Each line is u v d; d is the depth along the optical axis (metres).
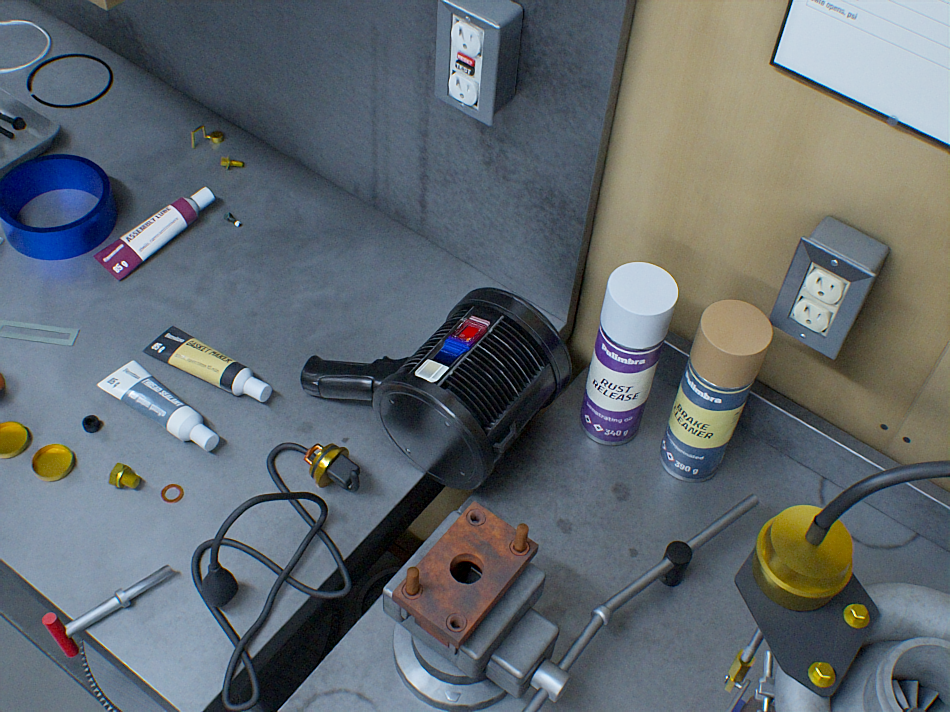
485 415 1.097
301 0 1.250
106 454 1.175
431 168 1.292
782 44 0.931
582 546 1.141
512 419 1.112
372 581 1.861
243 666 1.046
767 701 0.797
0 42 1.563
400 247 1.374
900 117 0.906
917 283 1.007
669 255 1.176
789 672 0.752
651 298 1.062
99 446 1.180
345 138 1.358
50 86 1.514
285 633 1.087
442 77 1.115
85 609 1.071
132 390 1.203
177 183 1.418
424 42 1.171
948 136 0.891
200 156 1.449
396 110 1.267
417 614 0.930
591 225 1.209
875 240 0.995
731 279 1.143
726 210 1.091
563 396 1.252
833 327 1.029
